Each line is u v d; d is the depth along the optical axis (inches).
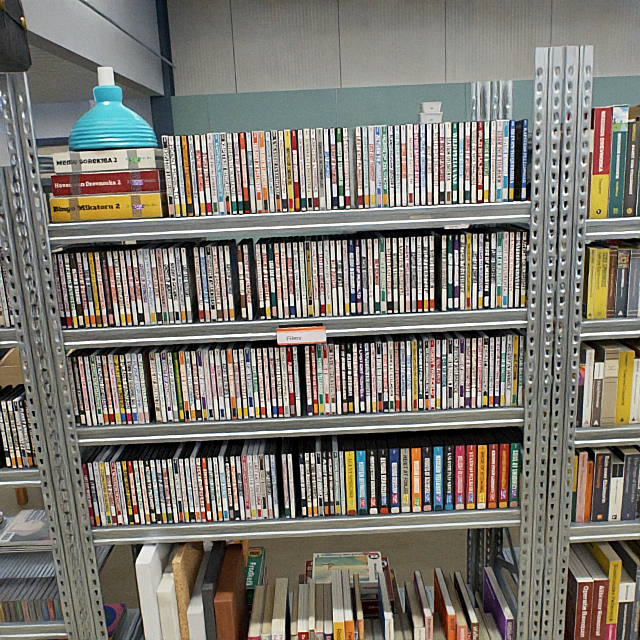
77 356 62.88
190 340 61.81
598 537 67.33
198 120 237.75
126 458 65.85
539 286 60.80
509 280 61.41
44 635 69.49
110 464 65.48
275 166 58.68
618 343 66.48
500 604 72.98
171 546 73.44
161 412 64.21
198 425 63.87
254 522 66.64
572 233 59.74
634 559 70.59
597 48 235.76
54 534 66.32
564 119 57.15
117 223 59.13
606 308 62.61
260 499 66.54
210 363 63.03
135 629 89.95
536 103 56.87
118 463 65.44
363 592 84.70
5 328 61.93
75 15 144.69
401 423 64.21
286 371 63.28
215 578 71.14
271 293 61.47
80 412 64.11
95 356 62.92
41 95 214.90
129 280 61.03
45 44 133.23
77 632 69.34
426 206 59.12
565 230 60.75
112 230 59.43
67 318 61.80
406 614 76.64
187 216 59.77
